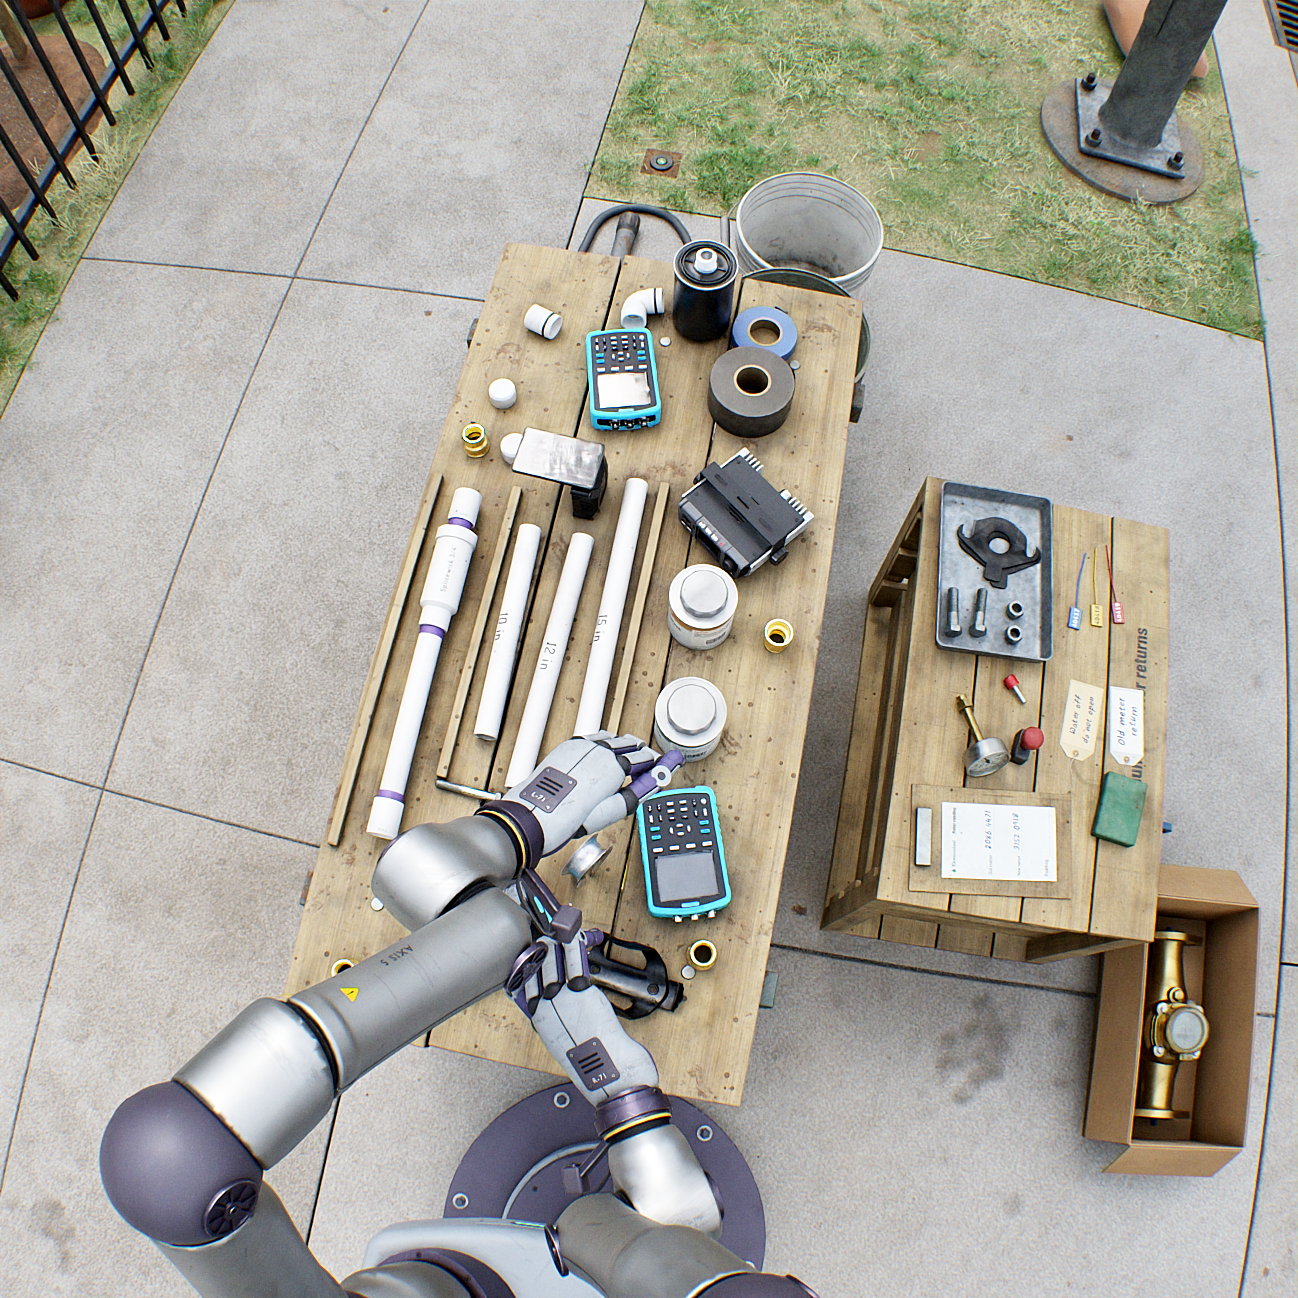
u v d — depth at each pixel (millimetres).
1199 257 2412
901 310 2321
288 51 2655
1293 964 1822
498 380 1332
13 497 2162
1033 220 2436
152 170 2502
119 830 1907
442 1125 1731
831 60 2644
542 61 2615
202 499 2159
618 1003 1092
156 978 1811
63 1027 1772
